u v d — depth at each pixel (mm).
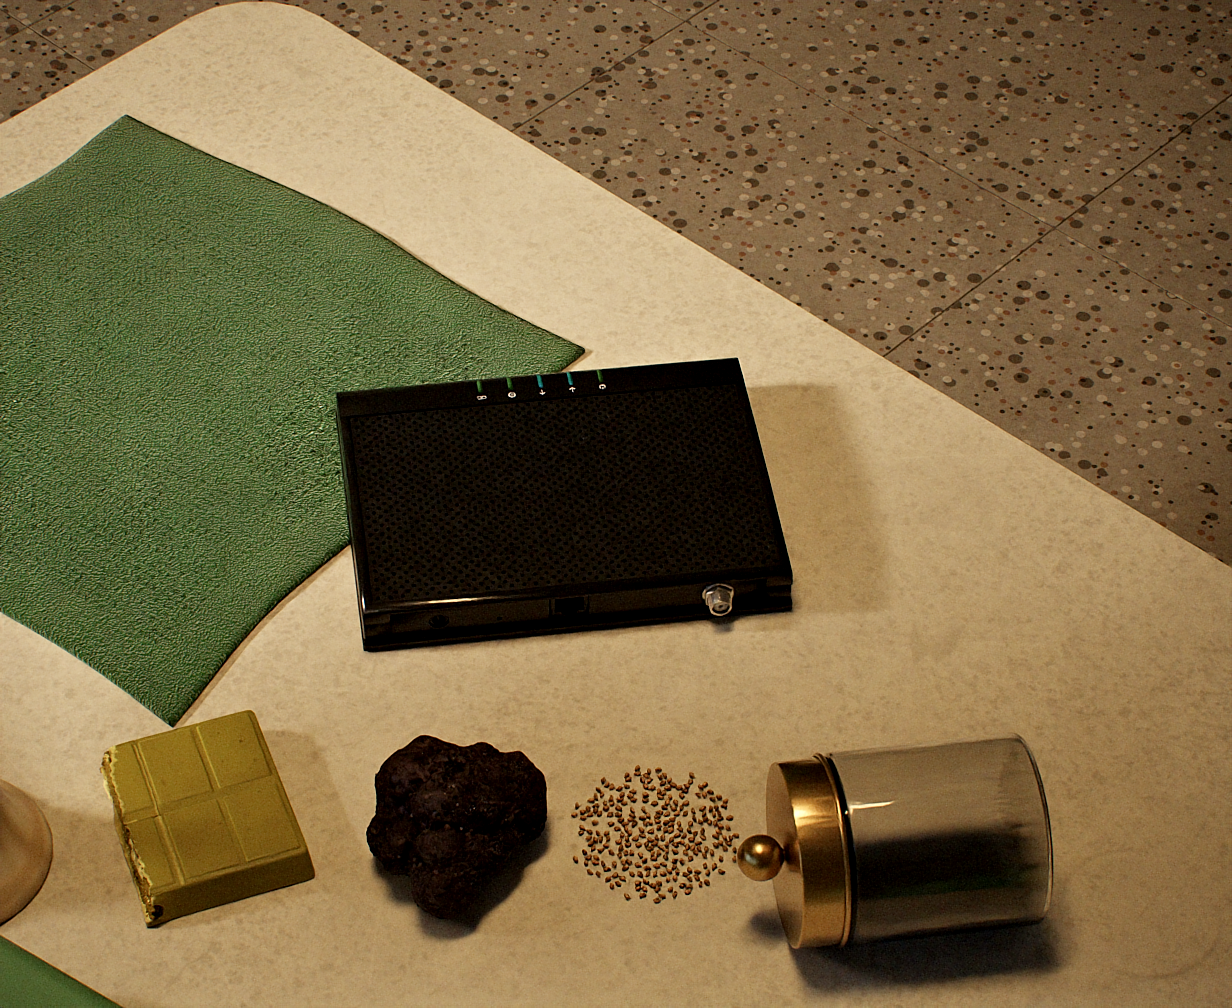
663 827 1213
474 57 2636
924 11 2689
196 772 1210
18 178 1495
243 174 1494
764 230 2477
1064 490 1349
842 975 1164
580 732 1248
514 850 1205
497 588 1271
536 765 1235
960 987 1160
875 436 1372
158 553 1314
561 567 1279
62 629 1282
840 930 1137
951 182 2522
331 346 1408
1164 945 1175
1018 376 2357
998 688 1267
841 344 1415
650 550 1286
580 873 1197
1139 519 1337
